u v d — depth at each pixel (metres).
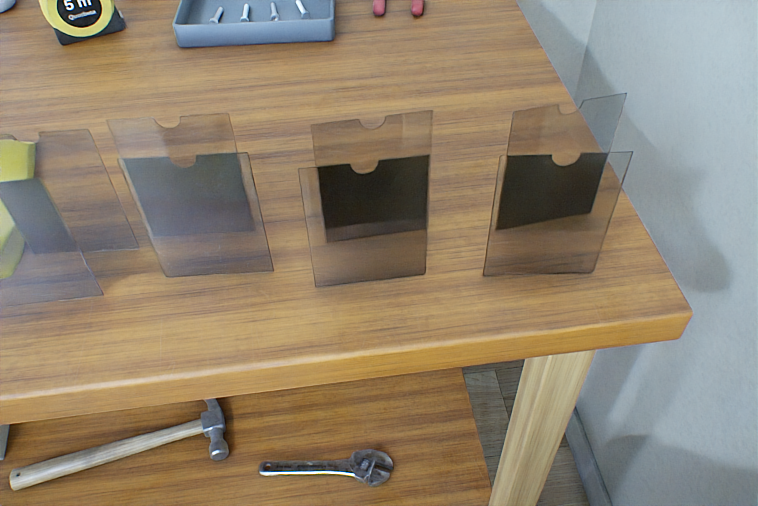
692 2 0.734
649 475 0.977
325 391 1.119
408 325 0.424
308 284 0.449
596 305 0.431
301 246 0.474
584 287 0.442
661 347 0.895
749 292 0.690
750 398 0.709
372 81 0.616
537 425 0.604
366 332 0.421
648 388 0.948
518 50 0.647
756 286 0.678
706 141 0.737
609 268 0.453
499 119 0.571
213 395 0.422
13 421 0.414
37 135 0.571
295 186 0.518
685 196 0.793
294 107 0.590
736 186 0.692
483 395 1.376
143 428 1.080
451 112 0.580
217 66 0.640
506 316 0.427
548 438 0.627
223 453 1.026
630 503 1.057
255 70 0.633
